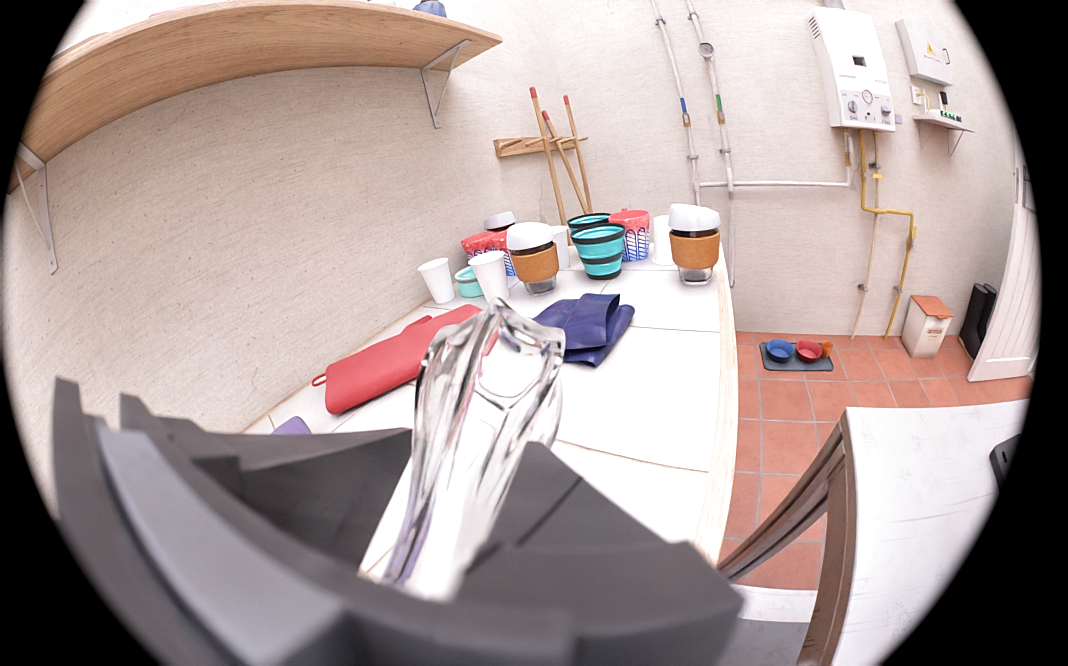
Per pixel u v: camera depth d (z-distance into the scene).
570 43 1.123
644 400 0.259
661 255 0.536
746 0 0.581
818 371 0.852
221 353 0.309
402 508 0.199
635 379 0.289
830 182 0.758
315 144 0.431
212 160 0.273
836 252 0.849
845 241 0.800
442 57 0.566
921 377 0.413
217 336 0.306
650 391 0.267
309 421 0.328
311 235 0.450
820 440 0.598
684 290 0.428
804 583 0.238
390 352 0.406
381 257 0.580
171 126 0.189
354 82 0.470
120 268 0.150
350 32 0.328
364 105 0.502
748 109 0.861
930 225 0.400
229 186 0.309
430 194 0.679
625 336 0.365
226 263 0.320
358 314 0.539
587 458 0.218
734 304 1.284
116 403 0.120
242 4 0.131
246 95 0.293
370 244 0.557
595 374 0.315
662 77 1.004
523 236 0.489
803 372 0.895
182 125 0.207
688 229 0.385
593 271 0.540
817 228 0.879
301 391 0.406
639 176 1.296
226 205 0.310
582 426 0.253
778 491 0.545
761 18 0.594
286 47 0.274
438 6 0.444
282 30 0.228
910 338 0.551
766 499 0.546
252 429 0.317
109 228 0.124
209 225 0.288
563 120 1.265
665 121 1.102
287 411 0.356
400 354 0.399
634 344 0.344
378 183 0.560
